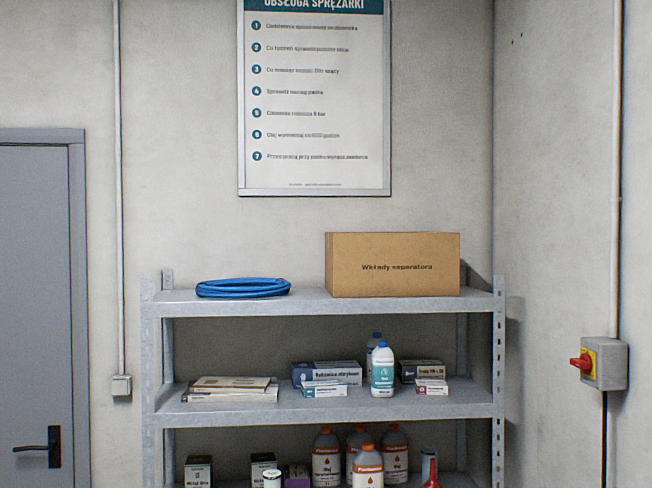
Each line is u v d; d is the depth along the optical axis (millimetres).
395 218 2194
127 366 2125
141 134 2101
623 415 1404
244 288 1816
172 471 2147
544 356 1807
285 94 2135
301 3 2129
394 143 2184
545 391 1802
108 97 2087
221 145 2128
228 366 2158
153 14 2091
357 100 2160
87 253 2099
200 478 2036
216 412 1798
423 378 2061
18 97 2059
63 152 2077
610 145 1450
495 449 1880
